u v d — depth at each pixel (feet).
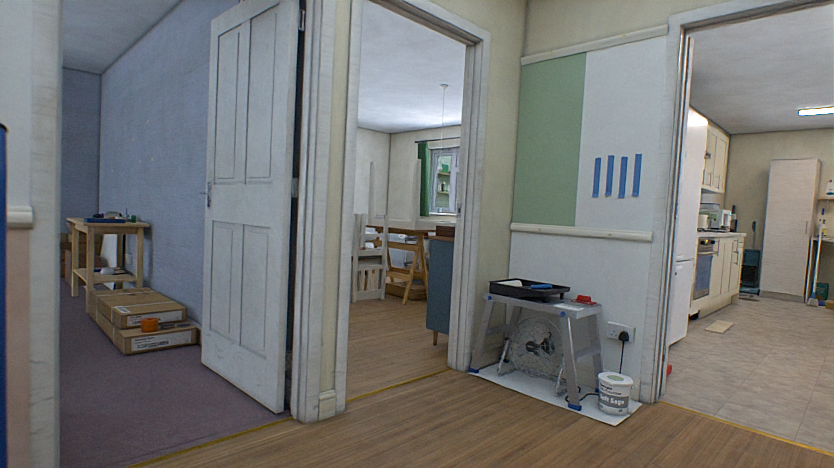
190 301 10.574
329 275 6.747
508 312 10.069
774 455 6.354
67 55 15.866
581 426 6.993
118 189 15.937
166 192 11.900
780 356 11.366
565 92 9.094
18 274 4.237
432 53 13.896
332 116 6.574
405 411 7.207
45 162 4.305
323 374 6.805
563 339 7.723
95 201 18.409
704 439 6.748
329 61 6.405
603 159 8.547
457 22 8.199
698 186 11.910
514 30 9.522
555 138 9.253
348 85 6.685
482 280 9.397
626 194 8.245
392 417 6.975
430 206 27.159
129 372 8.152
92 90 18.046
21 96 4.154
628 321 8.219
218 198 8.212
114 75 16.471
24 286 4.274
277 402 6.829
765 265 20.855
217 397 7.334
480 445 6.265
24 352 4.309
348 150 6.750
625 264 8.258
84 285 15.587
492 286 8.885
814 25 10.458
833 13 9.817
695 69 13.974
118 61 16.014
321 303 6.624
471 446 6.226
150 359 8.868
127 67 15.041
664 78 7.771
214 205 8.334
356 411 7.114
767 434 6.976
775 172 20.584
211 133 8.422
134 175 14.317
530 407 7.602
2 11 4.015
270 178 6.955
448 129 25.605
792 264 20.149
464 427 6.771
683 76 7.748
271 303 6.901
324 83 6.379
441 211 26.121
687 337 12.845
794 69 13.426
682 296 11.760
